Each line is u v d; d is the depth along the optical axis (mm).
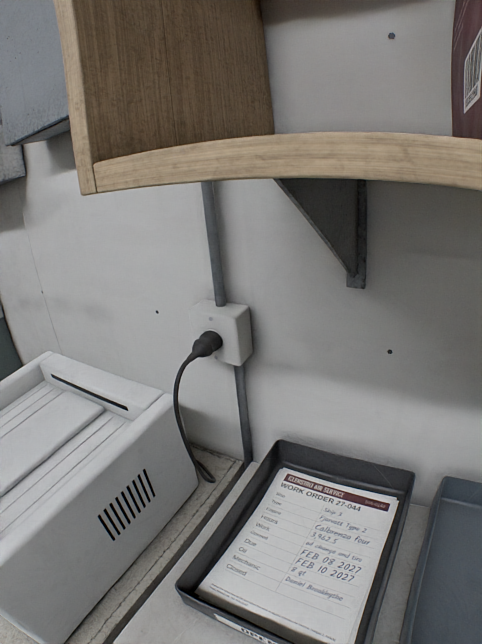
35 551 338
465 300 383
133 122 220
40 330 952
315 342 521
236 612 380
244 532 503
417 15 268
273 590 406
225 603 393
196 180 171
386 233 403
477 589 351
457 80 208
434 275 393
